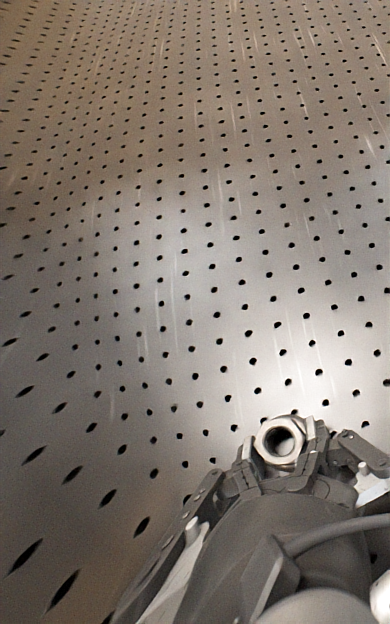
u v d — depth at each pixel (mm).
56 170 440
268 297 355
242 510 147
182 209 409
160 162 445
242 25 609
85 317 334
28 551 258
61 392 296
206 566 136
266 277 366
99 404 290
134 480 262
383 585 131
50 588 247
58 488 265
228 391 308
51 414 288
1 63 567
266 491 194
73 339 321
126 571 243
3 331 326
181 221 400
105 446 274
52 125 488
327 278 366
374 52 569
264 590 106
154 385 305
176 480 261
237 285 361
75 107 509
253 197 418
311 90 519
